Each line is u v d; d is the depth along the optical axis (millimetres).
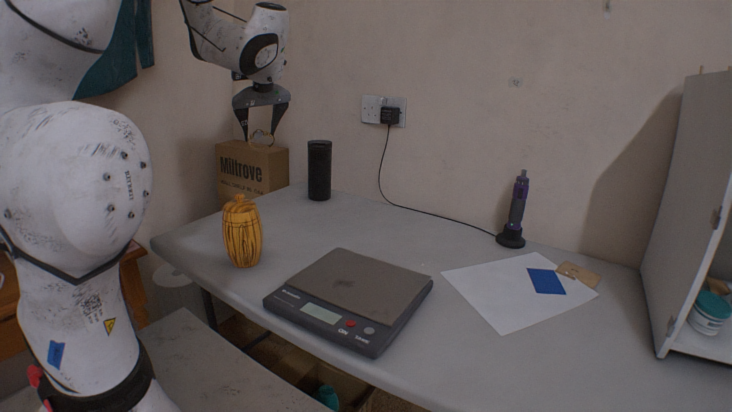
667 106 622
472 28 833
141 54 942
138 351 294
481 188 950
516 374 457
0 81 167
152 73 1050
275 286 655
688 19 528
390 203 1122
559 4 695
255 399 416
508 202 918
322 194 1071
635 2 590
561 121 784
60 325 200
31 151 145
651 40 599
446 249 825
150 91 1064
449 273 725
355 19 1000
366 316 540
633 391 390
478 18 816
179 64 1132
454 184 990
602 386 411
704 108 435
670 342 418
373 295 592
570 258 788
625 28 626
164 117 1141
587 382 424
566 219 841
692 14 518
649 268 632
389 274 656
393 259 774
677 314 410
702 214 404
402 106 997
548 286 674
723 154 351
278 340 1459
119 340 258
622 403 374
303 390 1148
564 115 776
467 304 625
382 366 480
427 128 986
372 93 1046
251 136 915
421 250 817
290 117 1243
